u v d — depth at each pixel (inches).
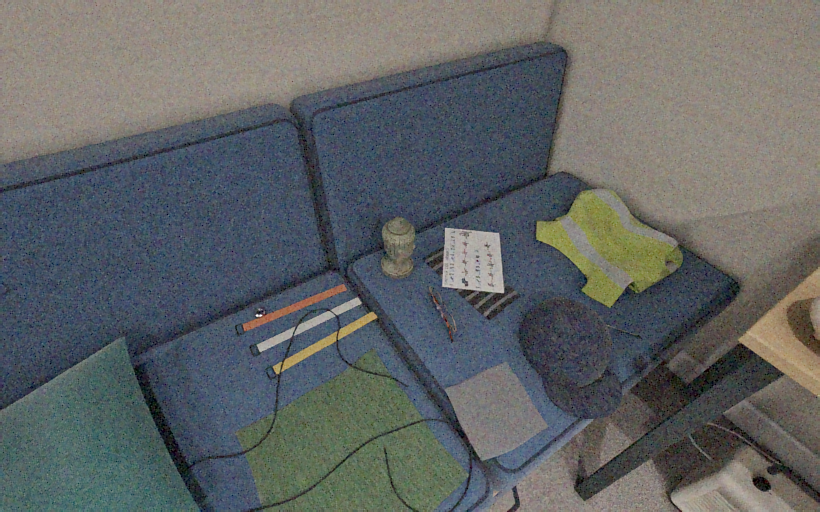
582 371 30.01
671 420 27.70
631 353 33.84
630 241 40.81
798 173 34.30
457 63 41.42
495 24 43.70
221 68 31.36
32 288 28.07
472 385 31.31
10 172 25.61
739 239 39.85
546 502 40.73
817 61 31.00
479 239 42.57
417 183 43.35
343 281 38.35
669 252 38.32
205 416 28.80
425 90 37.98
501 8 42.79
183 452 27.07
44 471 21.33
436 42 40.96
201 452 27.12
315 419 28.97
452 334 34.51
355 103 34.82
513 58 42.75
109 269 30.24
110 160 27.18
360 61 37.62
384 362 32.42
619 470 34.38
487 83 41.60
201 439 27.70
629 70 42.49
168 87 30.14
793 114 33.18
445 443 28.21
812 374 18.56
